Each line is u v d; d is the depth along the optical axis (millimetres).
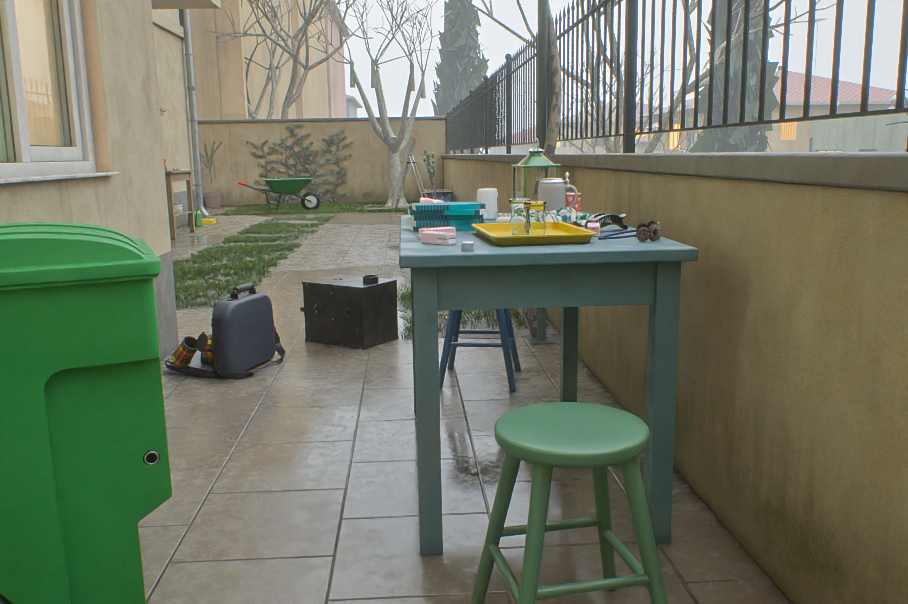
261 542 2012
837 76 1645
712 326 2102
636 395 2828
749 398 1884
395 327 4198
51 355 1493
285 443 2707
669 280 1844
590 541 1989
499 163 6675
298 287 5929
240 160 15721
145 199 3666
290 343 4156
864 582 1418
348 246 8548
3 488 1494
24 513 1517
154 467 1637
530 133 5597
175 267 6891
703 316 2164
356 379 3467
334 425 2880
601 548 1721
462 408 3047
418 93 15168
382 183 15976
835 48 1636
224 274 6520
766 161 1716
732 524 2004
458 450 2616
